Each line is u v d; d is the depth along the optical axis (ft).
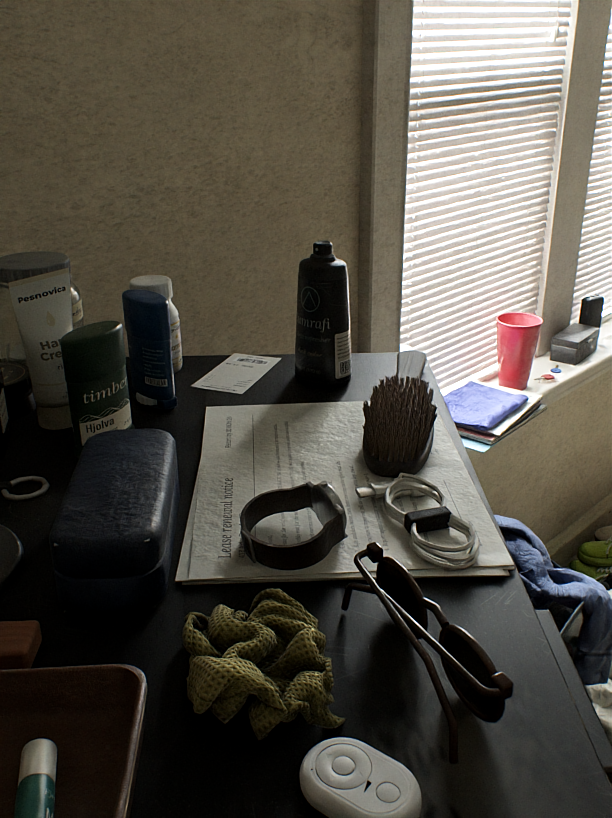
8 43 3.199
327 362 2.748
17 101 3.282
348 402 2.643
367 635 1.644
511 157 6.545
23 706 1.433
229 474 2.218
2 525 1.989
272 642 1.522
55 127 3.421
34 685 1.421
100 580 1.655
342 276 2.668
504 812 1.274
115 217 3.736
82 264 3.681
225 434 2.442
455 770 1.345
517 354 6.796
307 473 2.218
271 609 1.620
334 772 1.294
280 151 4.335
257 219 4.349
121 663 1.581
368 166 4.766
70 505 1.750
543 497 7.948
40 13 3.255
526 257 7.161
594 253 8.073
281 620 1.591
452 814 1.271
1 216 3.360
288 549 1.776
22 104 3.299
